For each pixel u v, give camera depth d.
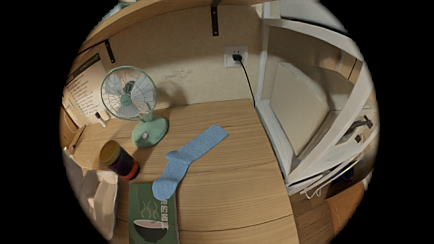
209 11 0.285
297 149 0.319
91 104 0.445
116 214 0.228
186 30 0.326
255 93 0.532
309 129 0.260
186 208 0.266
